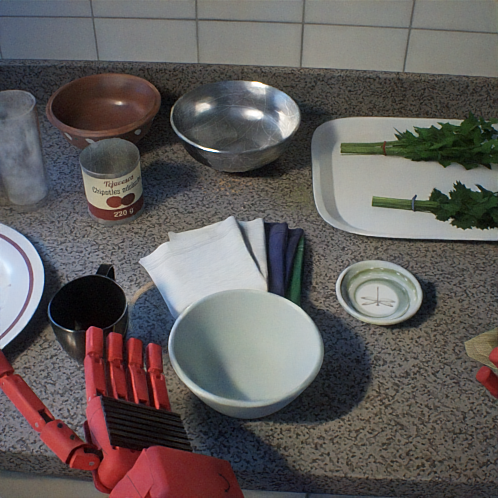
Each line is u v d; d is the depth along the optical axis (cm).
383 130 108.4
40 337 81.1
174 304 82.9
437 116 111.2
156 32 106.9
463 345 80.4
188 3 103.5
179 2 103.4
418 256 90.4
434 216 95.2
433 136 103.3
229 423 73.3
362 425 73.1
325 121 111.2
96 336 66.3
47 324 82.5
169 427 60.3
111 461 53.9
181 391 76.1
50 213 96.1
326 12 102.9
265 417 73.8
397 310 82.9
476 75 107.8
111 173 97.4
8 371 57.8
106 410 58.2
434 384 76.7
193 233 91.2
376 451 71.0
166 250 88.3
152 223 94.7
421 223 94.3
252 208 96.8
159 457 49.3
